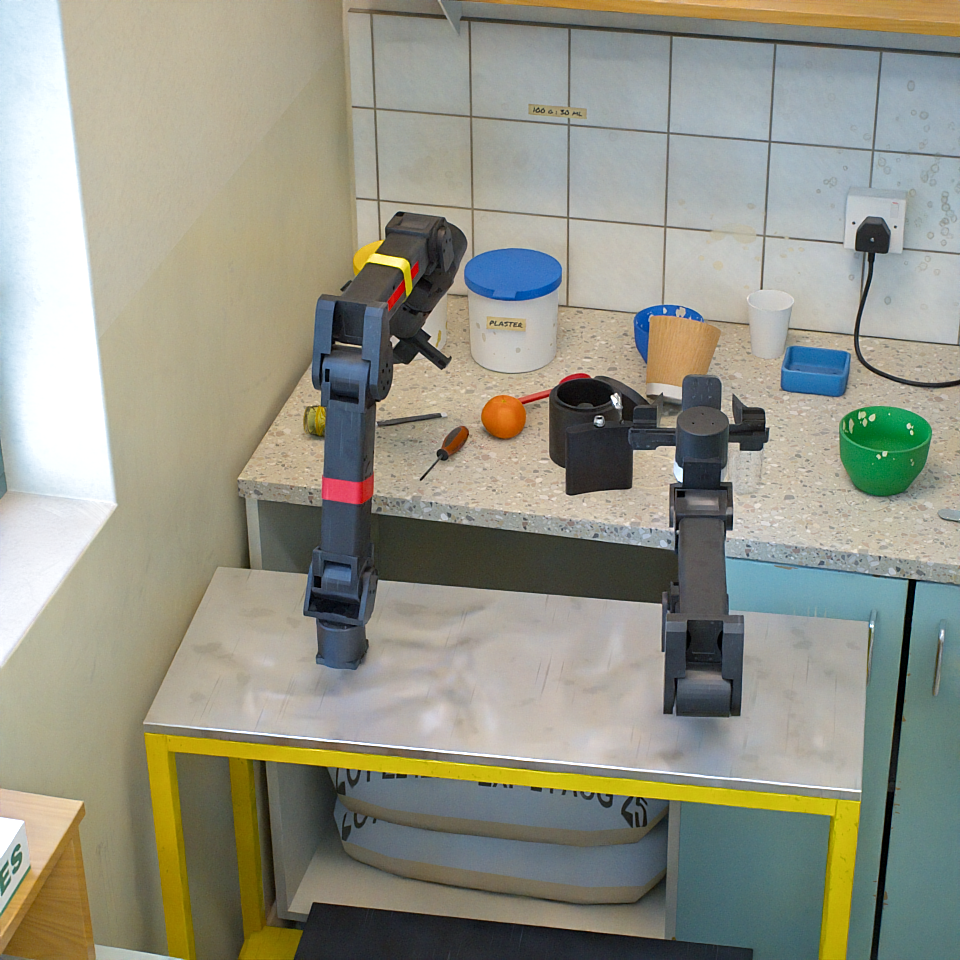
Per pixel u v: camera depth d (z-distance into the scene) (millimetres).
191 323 2930
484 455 3184
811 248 3415
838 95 3283
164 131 2760
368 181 3535
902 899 3242
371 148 3504
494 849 3548
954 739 3080
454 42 3383
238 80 3000
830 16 3022
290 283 3321
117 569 2773
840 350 3356
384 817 3560
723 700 2509
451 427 3251
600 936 3202
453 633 2930
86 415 2689
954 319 3419
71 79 2472
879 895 3584
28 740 2563
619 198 3448
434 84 3425
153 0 2677
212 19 2878
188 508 2999
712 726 2759
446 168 3491
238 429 3164
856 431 3121
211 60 2891
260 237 3162
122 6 2588
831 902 2745
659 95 3348
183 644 2916
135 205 2695
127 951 2496
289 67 3202
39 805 2366
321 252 3454
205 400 3016
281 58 3163
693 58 3307
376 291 2761
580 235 3495
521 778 2728
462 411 3290
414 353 3049
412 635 2927
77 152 2512
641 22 3314
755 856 3265
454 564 3850
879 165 3323
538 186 3470
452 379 3370
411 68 3420
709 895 3323
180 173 2829
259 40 3064
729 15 3054
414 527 3831
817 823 3208
